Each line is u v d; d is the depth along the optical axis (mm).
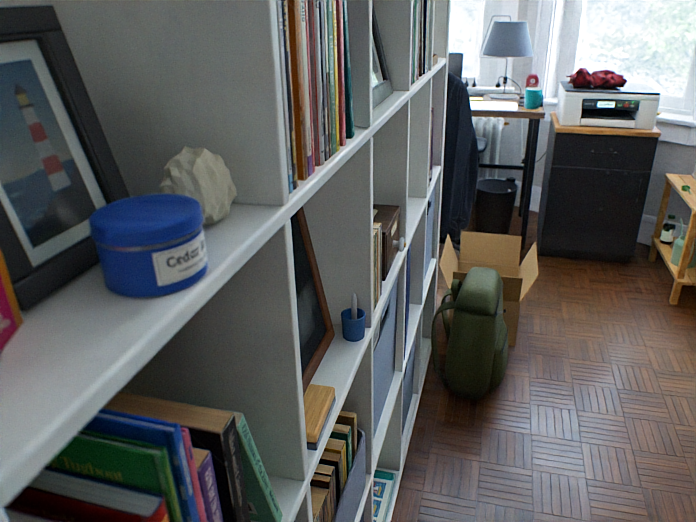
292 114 532
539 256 2945
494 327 1777
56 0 483
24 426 252
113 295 365
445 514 1486
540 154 3427
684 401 1873
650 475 1586
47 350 308
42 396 271
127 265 348
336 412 778
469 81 3561
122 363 299
